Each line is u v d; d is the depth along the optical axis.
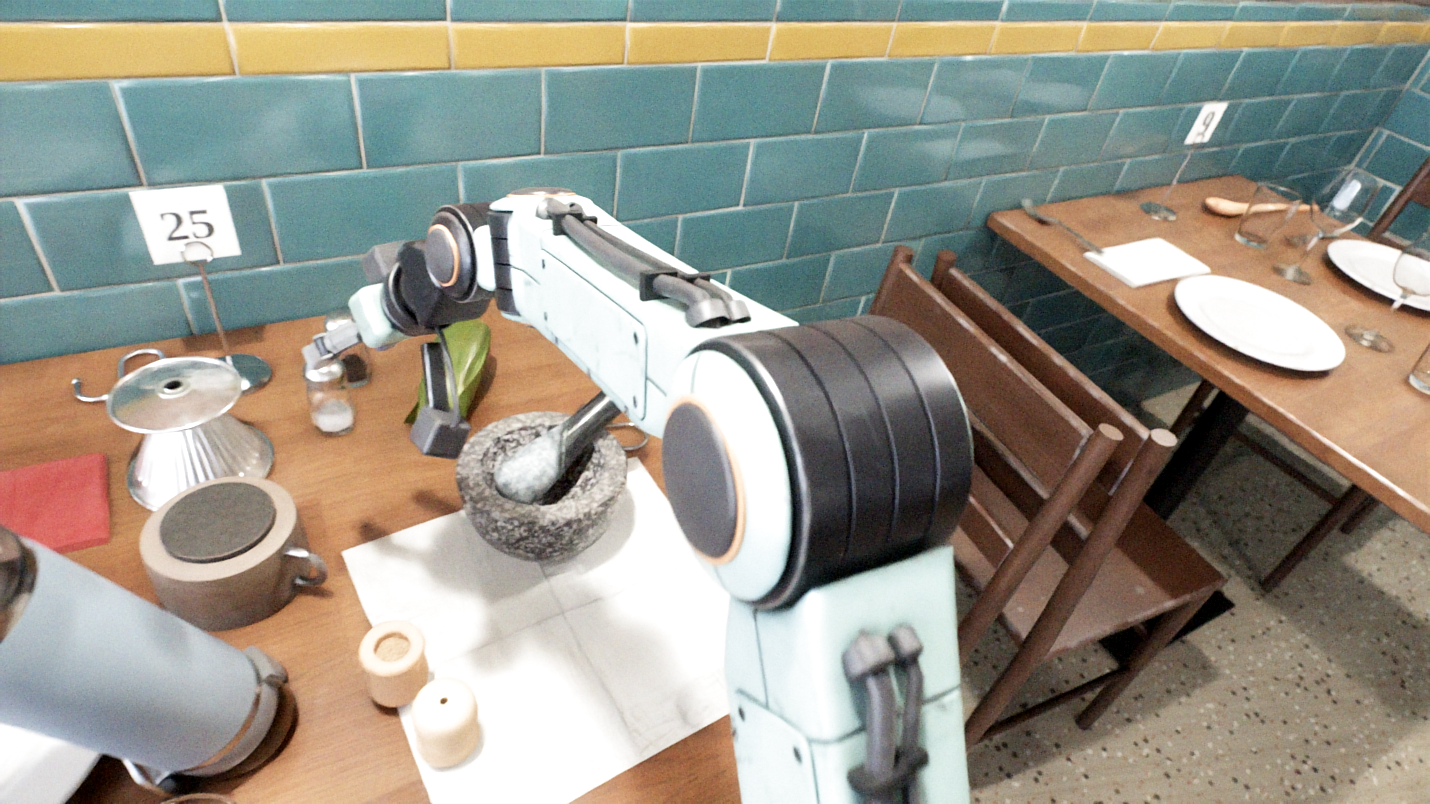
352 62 0.796
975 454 1.089
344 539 0.707
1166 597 1.194
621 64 0.937
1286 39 1.574
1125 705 1.588
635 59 0.939
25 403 0.772
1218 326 1.221
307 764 0.561
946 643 0.199
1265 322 1.254
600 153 0.995
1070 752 1.492
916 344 0.197
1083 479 0.831
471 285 0.398
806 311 1.377
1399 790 1.533
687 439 0.191
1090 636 1.119
